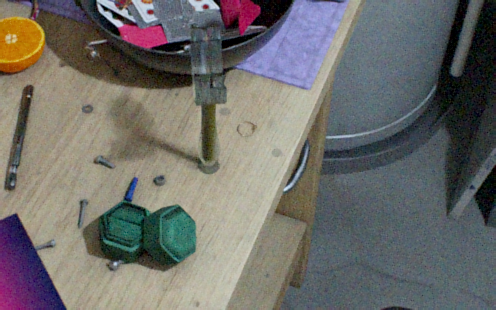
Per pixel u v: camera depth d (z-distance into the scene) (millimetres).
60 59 1131
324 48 1146
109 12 1134
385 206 2108
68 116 1080
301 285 1976
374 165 2155
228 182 1032
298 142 1068
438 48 2067
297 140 1068
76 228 993
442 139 2222
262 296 1693
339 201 2112
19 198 1013
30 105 1082
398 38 1921
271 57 1135
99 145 1057
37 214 1002
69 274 961
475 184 1977
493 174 2167
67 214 1003
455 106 2282
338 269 2011
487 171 1934
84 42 1148
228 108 1093
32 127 1070
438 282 1999
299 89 1113
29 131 1066
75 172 1035
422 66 2056
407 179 2152
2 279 955
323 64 1137
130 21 1138
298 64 1130
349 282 1993
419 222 2085
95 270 965
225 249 983
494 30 2434
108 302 944
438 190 2137
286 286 1793
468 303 1971
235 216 1007
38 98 1095
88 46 1115
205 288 956
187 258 975
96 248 980
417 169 2169
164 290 953
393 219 2088
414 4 1861
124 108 1089
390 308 1960
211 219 1004
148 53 1031
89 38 1152
